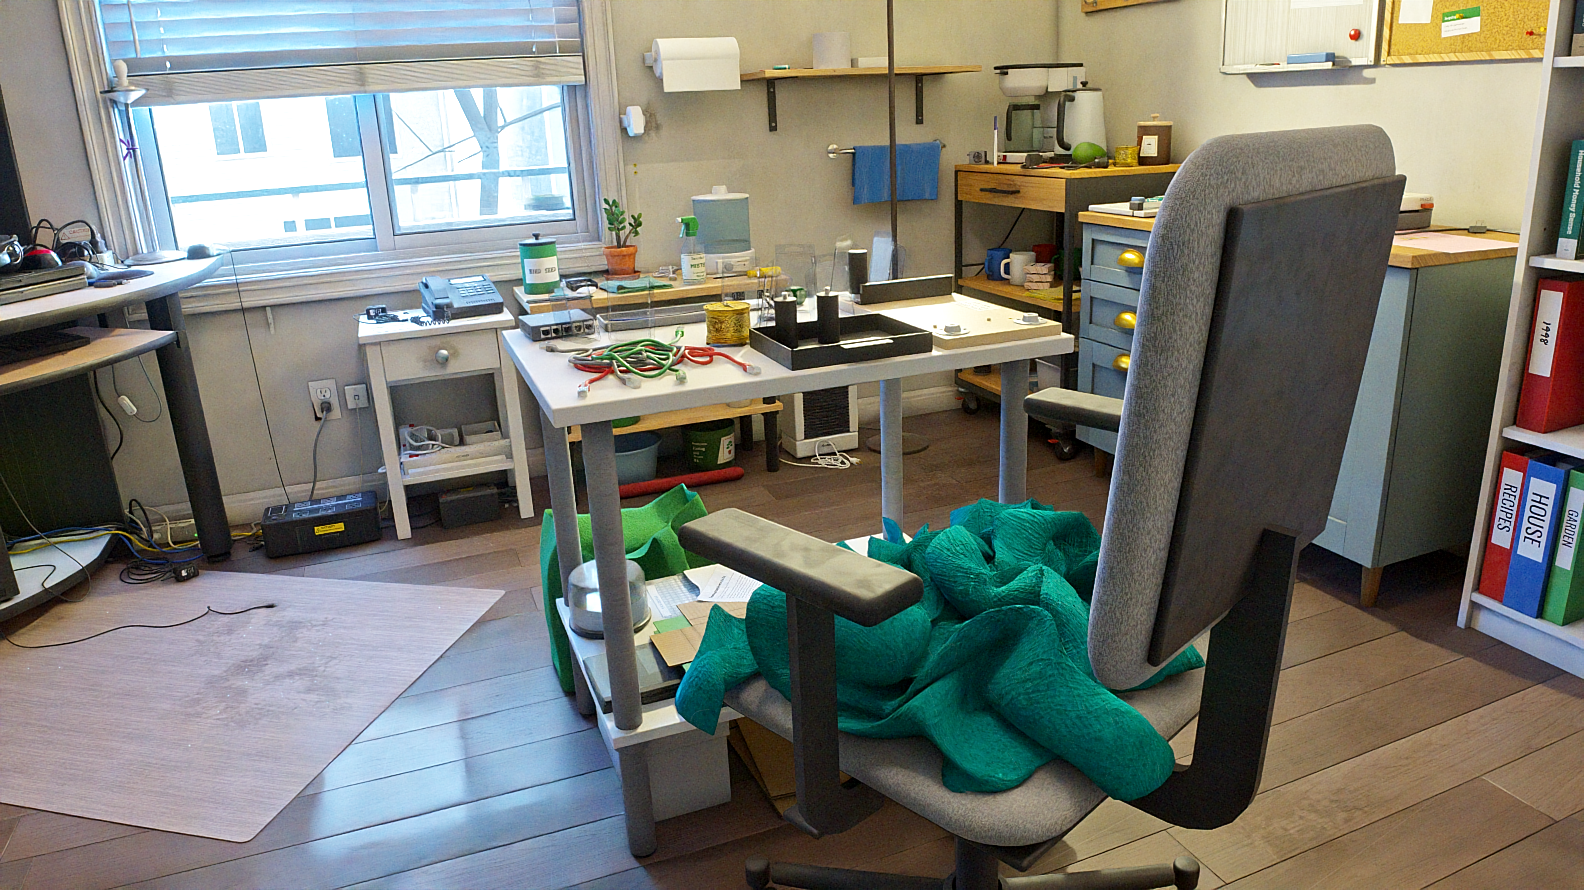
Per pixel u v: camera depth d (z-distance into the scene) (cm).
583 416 122.3
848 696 97.3
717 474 296.5
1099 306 270.5
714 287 278.6
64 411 246.8
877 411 349.2
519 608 226.2
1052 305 292.5
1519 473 183.8
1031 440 323.3
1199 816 94.5
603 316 169.2
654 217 304.5
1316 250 73.7
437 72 271.0
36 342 207.5
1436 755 160.2
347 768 170.7
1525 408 183.4
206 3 247.9
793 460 314.8
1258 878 137.1
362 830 155.0
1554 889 130.6
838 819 94.1
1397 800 150.4
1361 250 81.1
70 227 249.0
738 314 146.7
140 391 264.9
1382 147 82.0
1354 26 233.1
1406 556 204.1
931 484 289.6
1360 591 215.5
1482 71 207.6
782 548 86.5
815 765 90.2
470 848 150.5
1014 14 330.5
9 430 243.1
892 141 295.6
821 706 89.2
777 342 136.7
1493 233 205.5
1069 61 334.9
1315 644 195.7
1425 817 146.3
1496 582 191.1
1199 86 283.4
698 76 286.1
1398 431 193.0
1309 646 195.1
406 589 237.2
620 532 132.9
